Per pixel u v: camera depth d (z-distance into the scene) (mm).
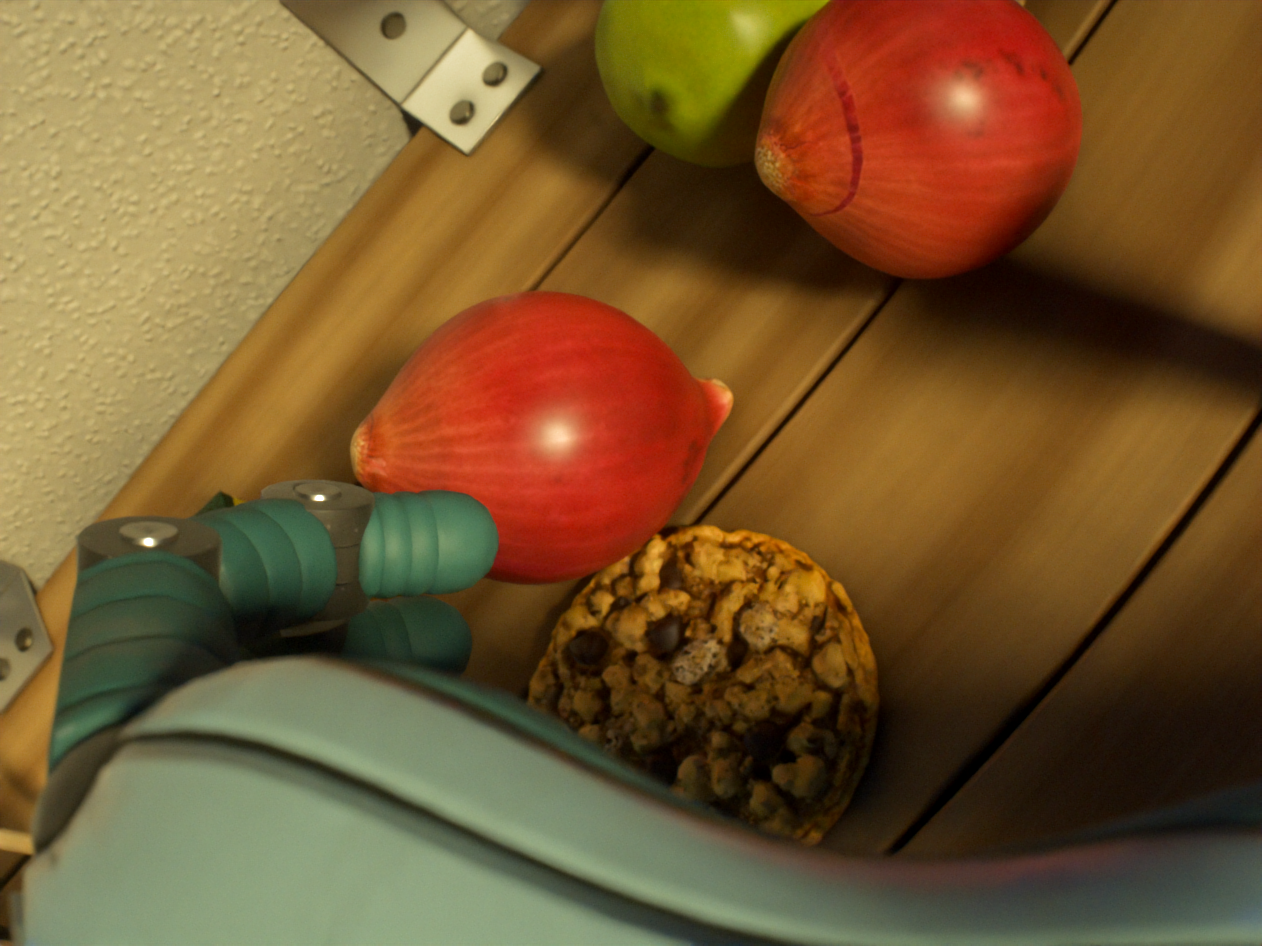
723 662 242
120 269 399
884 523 244
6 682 423
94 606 82
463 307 356
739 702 235
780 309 284
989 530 227
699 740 241
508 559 247
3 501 428
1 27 331
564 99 366
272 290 437
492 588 306
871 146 213
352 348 380
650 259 318
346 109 408
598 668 265
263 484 380
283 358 400
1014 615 216
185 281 415
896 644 230
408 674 54
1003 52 203
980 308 248
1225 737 176
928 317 256
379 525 113
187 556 92
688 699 244
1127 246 228
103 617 78
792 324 280
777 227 295
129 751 54
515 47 392
